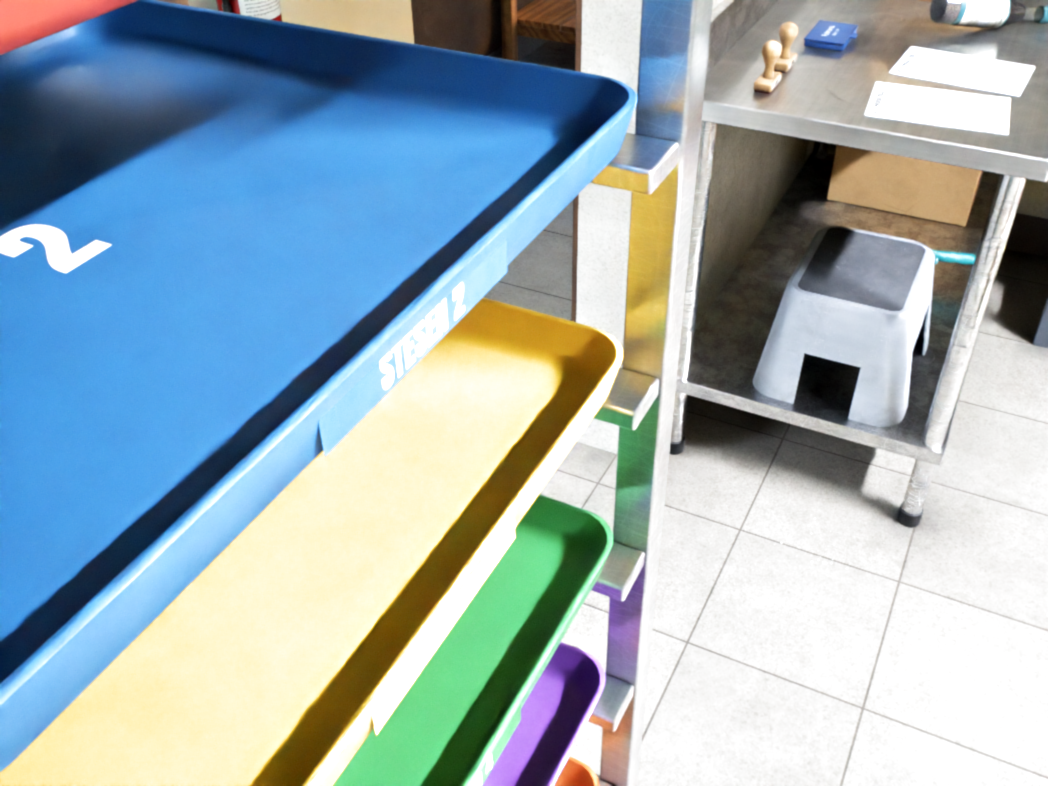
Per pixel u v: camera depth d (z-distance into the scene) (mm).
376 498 469
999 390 2297
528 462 487
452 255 376
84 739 372
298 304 352
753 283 2294
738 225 2366
